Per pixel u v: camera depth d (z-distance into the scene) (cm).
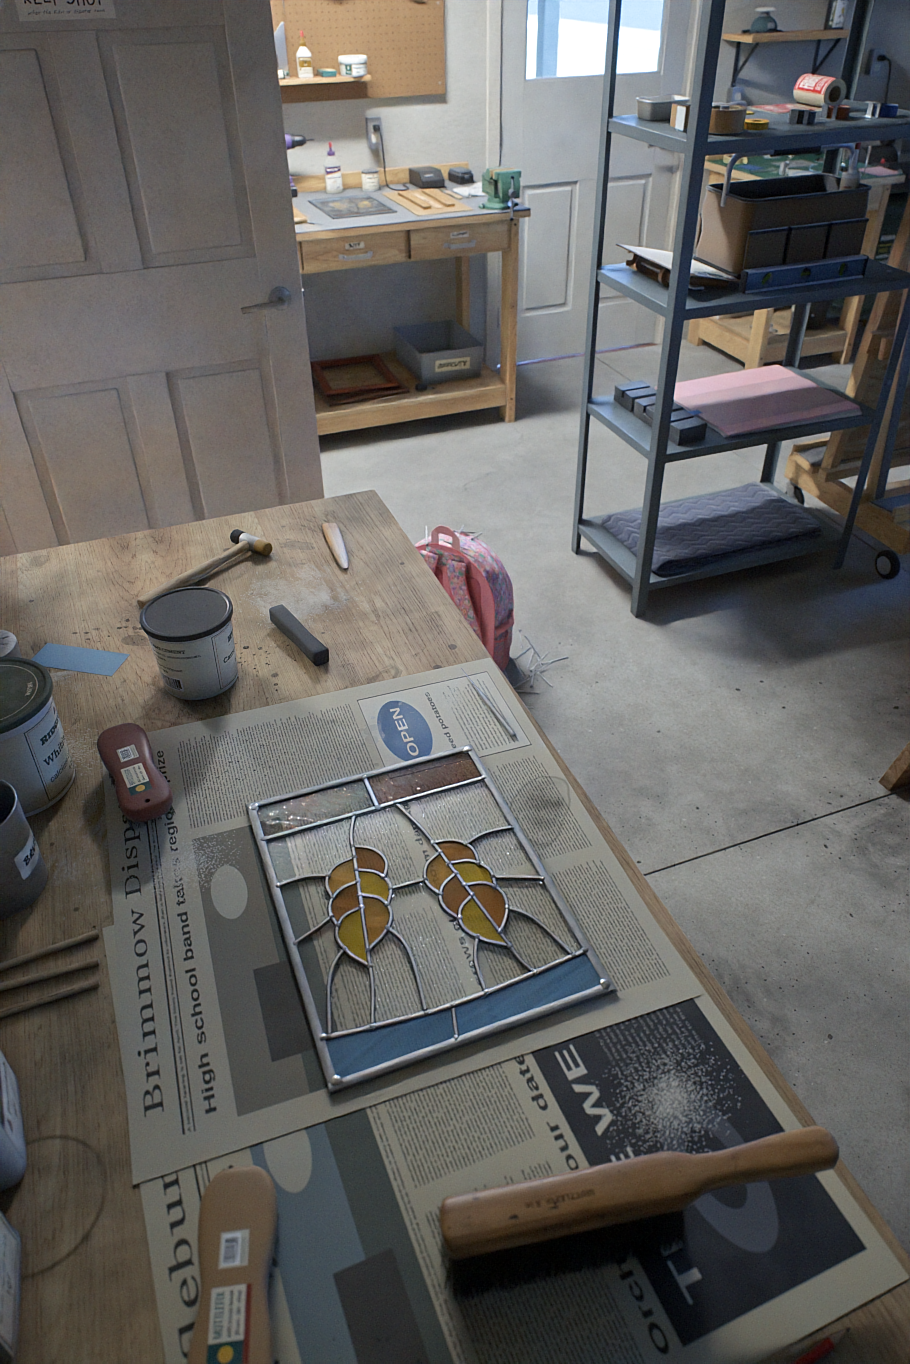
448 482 378.4
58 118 216.4
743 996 193.9
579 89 416.3
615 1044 92.3
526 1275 75.4
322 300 428.0
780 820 232.3
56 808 118.4
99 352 247.0
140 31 212.8
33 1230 79.6
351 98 384.0
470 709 132.5
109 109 218.1
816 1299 74.9
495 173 355.5
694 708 266.3
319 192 395.9
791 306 500.7
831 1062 182.4
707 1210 80.2
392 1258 77.6
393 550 167.5
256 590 157.7
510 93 406.9
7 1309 72.4
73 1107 88.0
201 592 135.8
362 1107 87.5
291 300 256.5
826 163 285.6
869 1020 189.3
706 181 462.0
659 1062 90.8
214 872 109.8
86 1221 80.1
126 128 222.2
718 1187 75.5
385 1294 75.5
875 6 442.9
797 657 284.5
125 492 271.1
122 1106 88.0
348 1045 91.9
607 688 273.7
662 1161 76.3
